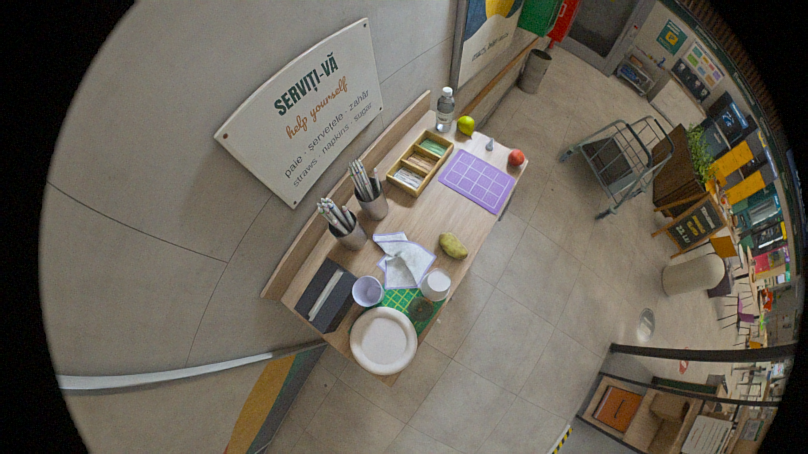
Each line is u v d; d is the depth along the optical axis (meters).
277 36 0.211
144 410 0.173
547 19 0.809
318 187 0.590
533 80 1.883
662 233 1.715
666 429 0.679
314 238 0.682
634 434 0.773
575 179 1.817
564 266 1.632
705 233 1.114
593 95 2.179
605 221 1.726
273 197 0.455
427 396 1.430
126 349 0.160
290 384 1.094
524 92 2.083
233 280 0.450
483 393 1.431
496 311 1.561
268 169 0.380
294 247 0.608
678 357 0.750
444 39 0.589
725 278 1.177
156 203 0.189
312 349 1.165
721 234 1.759
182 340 0.329
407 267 0.668
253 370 0.657
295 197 0.504
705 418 0.310
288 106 0.328
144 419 0.165
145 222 0.178
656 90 2.054
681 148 1.318
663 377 1.356
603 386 1.311
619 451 1.206
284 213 0.520
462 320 1.549
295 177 0.465
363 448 1.325
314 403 1.400
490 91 1.482
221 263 0.392
